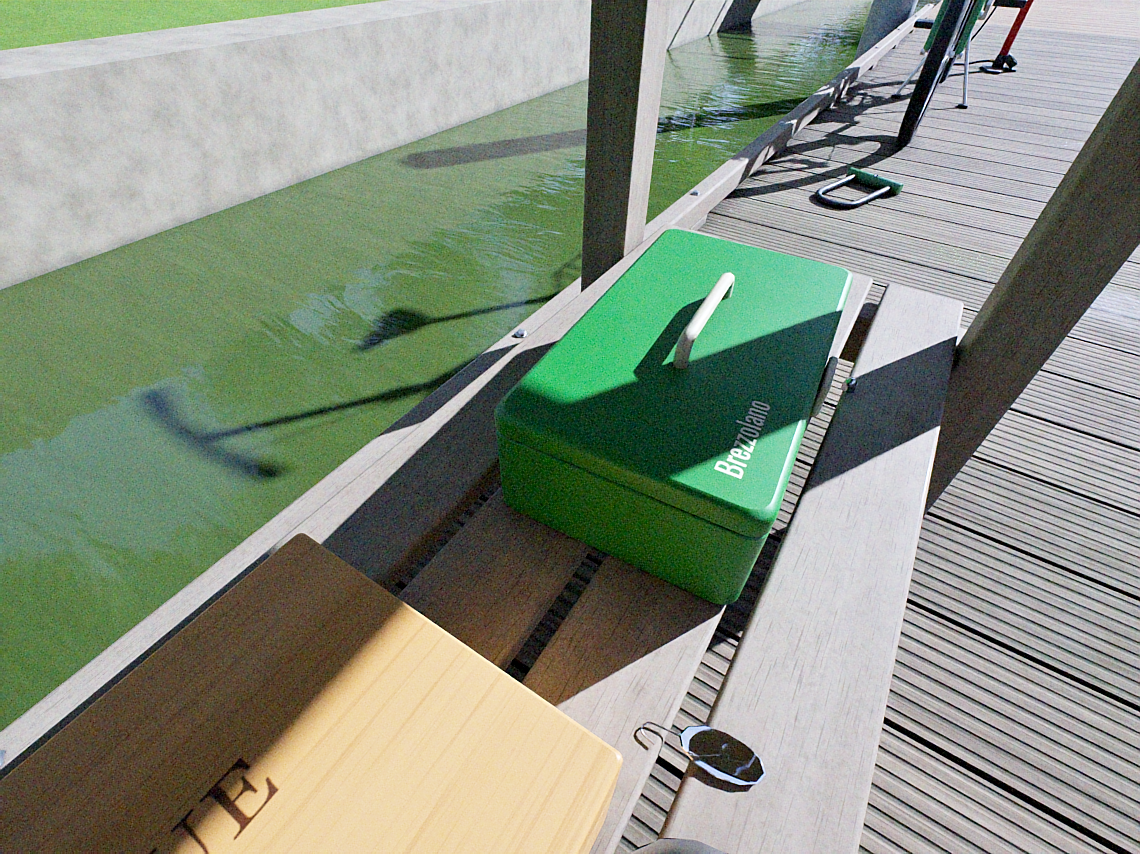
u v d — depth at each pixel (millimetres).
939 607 592
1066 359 929
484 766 185
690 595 336
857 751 275
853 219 1334
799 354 365
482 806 177
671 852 198
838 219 1337
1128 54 3034
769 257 465
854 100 2174
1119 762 487
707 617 325
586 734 192
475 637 314
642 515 307
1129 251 411
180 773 182
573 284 922
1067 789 471
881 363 512
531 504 358
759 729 281
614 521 324
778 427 313
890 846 440
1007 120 2006
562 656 307
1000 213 1378
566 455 307
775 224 1303
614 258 665
